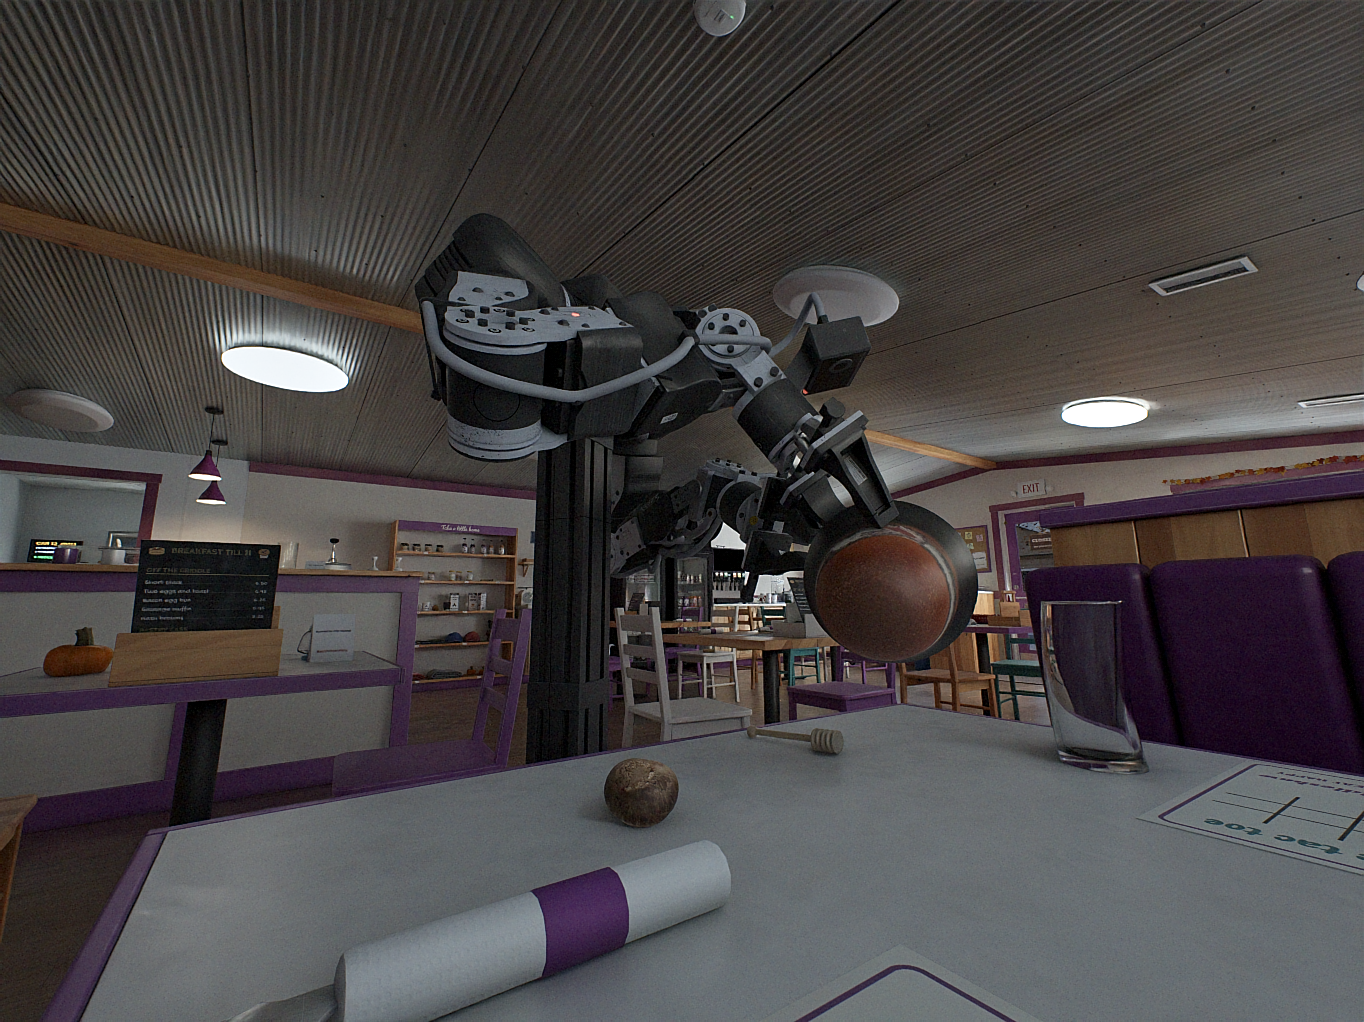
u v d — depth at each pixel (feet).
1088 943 0.802
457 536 23.299
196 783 4.646
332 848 1.137
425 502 22.892
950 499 27.380
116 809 8.554
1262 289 9.382
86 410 15.117
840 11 5.024
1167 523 3.423
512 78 5.959
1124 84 5.622
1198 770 1.627
